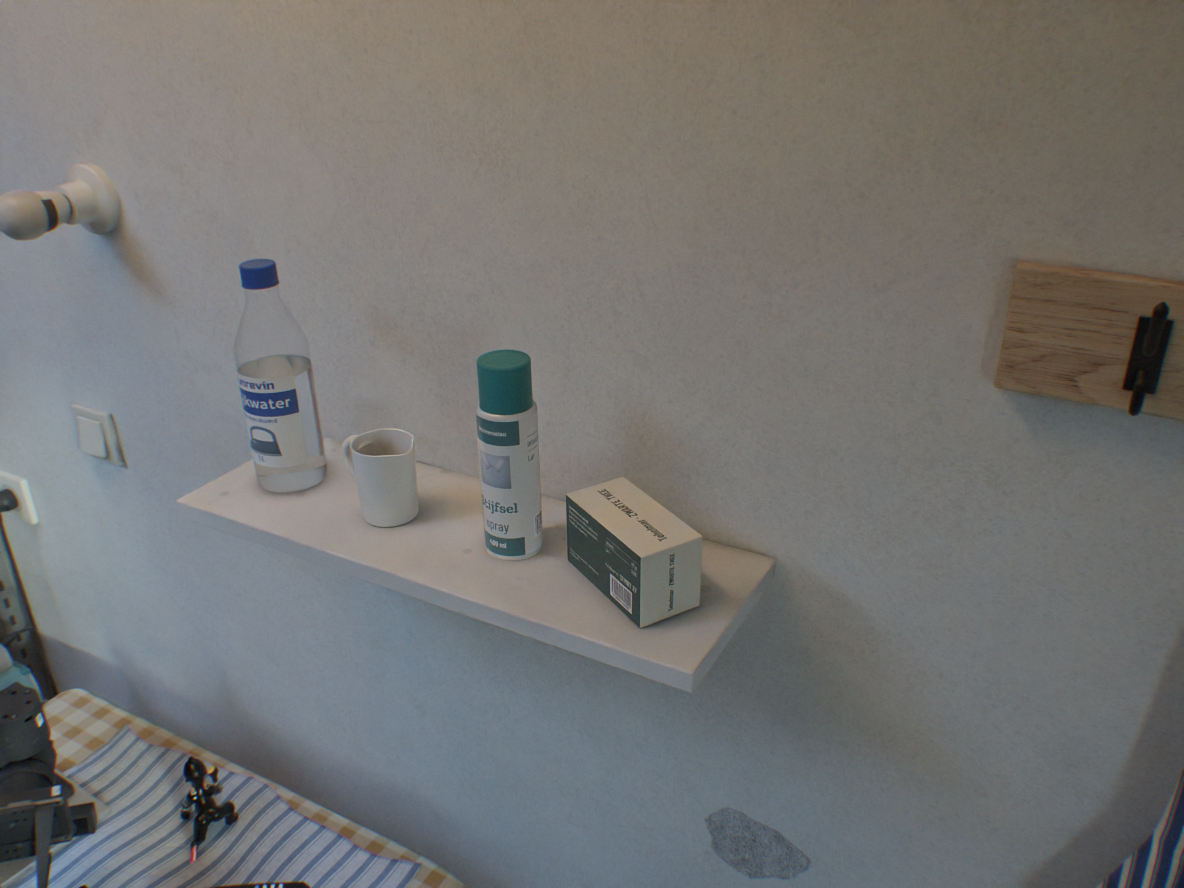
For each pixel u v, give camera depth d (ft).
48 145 4.190
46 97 4.071
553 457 3.514
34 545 5.711
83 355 4.690
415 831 4.947
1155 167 2.270
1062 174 2.370
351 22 3.189
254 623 4.899
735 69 2.650
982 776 3.173
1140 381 2.279
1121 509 2.620
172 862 4.267
